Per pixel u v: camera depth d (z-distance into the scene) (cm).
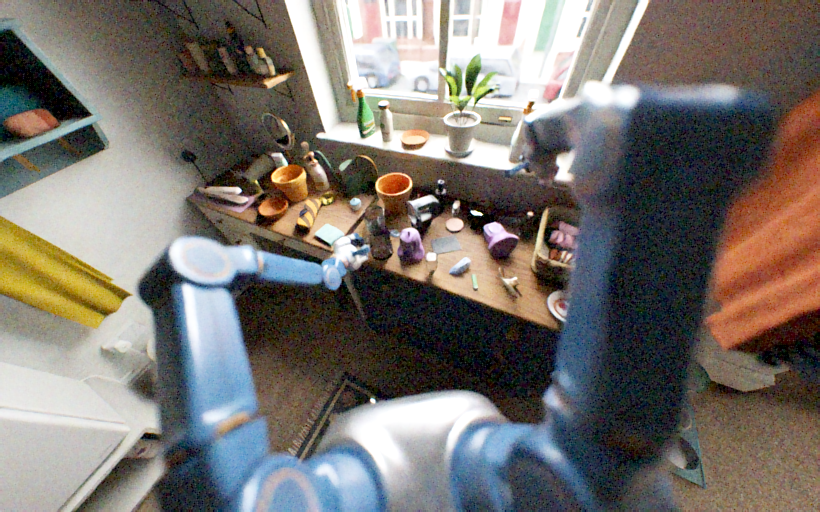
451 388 132.7
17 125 70.4
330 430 47.6
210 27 108.3
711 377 123.6
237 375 32.7
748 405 117.9
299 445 122.9
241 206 123.8
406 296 103.9
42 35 85.3
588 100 27.3
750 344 45.5
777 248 45.9
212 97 133.8
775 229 46.7
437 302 95.9
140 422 105.0
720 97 18.3
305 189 121.2
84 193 103.7
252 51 97.7
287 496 27.1
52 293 97.2
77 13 90.1
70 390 101.0
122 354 131.0
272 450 122.6
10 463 73.8
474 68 86.7
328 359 147.5
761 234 49.1
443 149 104.0
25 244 88.1
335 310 167.1
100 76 98.7
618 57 65.9
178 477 25.2
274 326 163.6
